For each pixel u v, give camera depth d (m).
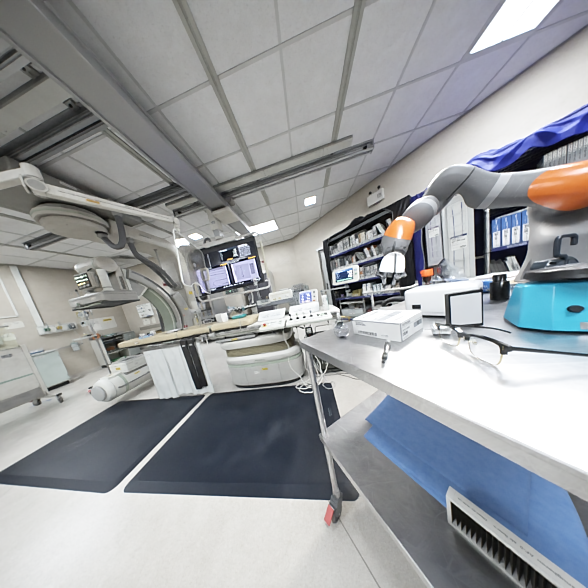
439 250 1.955
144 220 2.658
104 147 1.486
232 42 1.044
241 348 1.668
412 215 0.733
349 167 2.423
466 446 0.465
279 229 4.155
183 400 1.732
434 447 0.479
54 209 1.664
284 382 1.642
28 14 0.692
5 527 0.853
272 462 0.889
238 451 0.998
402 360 0.299
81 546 0.711
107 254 3.565
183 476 0.914
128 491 0.903
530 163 1.620
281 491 0.753
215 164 1.900
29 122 1.217
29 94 1.047
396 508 0.375
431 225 1.954
